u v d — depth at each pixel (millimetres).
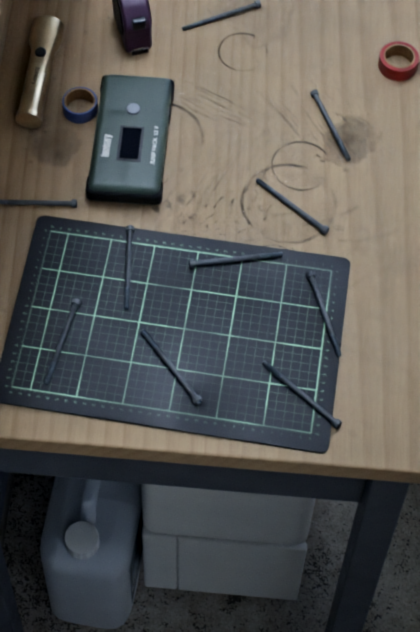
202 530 2049
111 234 1705
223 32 1874
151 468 1670
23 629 2265
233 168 1757
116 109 1767
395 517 1654
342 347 1621
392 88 1818
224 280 1668
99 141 1742
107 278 1673
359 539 1717
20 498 2384
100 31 1879
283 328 1632
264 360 1611
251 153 1768
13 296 1666
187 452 1558
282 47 1858
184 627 2262
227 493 1935
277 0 1901
